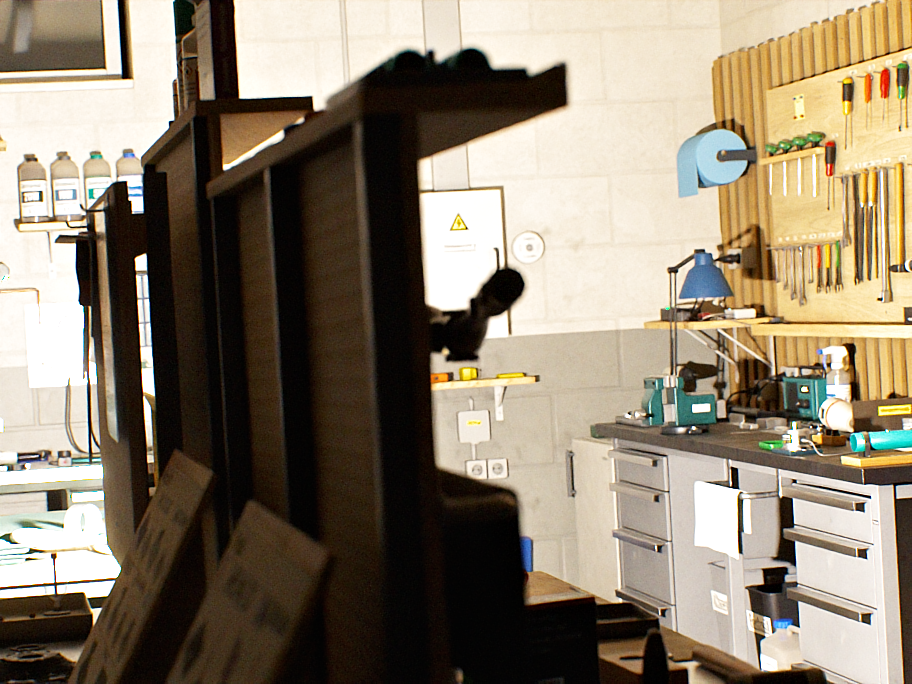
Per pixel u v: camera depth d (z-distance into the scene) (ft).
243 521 6.219
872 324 20.967
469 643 5.745
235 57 8.552
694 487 19.348
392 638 4.978
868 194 20.614
